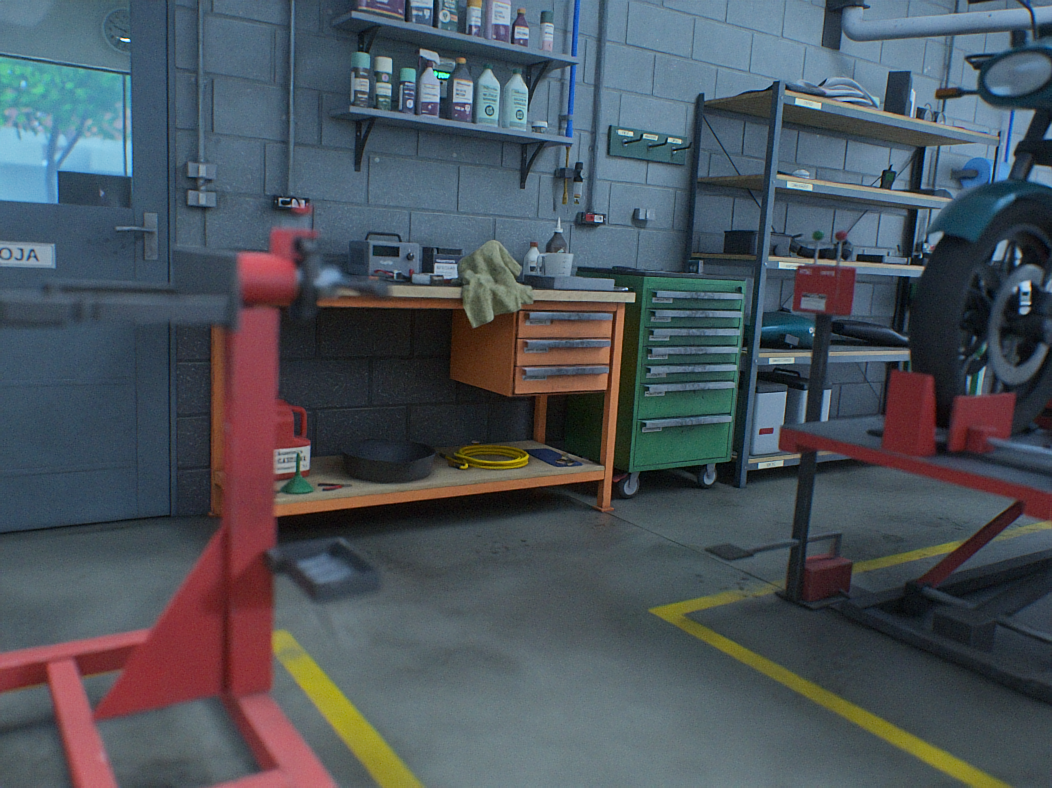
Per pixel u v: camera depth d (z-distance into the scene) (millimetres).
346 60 3376
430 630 2449
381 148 3508
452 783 1753
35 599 2503
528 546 3199
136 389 3162
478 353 3556
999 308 2231
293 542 3098
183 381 3245
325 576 1612
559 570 2973
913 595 2746
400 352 3698
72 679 1769
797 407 4432
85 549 2915
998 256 5972
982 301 2297
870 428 2552
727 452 4126
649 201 4280
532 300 3277
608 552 3184
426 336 3751
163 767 1751
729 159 4488
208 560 1670
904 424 2198
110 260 3049
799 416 4429
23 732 1844
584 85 3976
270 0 3192
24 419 2987
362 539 3171
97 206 3001
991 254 2444
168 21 3020
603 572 2978
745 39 4442
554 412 4179
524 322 3342
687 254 4431
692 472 4475
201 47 3065
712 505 3884
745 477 4214
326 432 3578
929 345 2181
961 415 2196
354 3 3209
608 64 4022
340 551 1740
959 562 2859
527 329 3354
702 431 4015
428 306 3108
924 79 5248
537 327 3377
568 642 2423
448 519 3464
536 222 3954
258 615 1708
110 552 2901
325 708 2007
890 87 4535
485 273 3239
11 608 2435
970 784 1852
